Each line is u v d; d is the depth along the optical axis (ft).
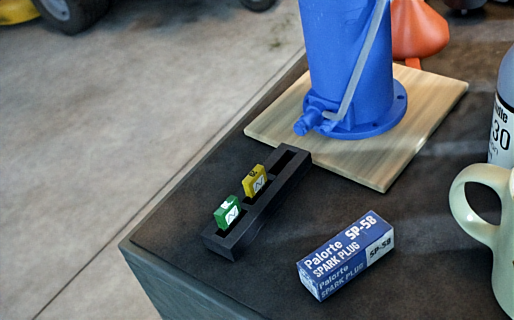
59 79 8.263
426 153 1.905
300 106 2.190
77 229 5.757
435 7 2.600
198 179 2.058
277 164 1.942
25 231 5.908
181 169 6.140
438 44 2.306
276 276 1.661
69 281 5.253
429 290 1.516
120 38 8.832
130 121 7.020
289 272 1.661
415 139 1.913
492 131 1.611
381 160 1.873
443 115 1.985
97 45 8.827
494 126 1.582
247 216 1.770
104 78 7.984
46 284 5.281
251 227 1.752
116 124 7.039
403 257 1.613
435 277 1.541
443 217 1.688
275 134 2.095
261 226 1.805
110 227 5.673
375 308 1.511
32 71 8.659
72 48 8.949
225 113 6.707
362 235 1.579
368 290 1.558
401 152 1.881
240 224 1.751
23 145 7.152
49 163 6.731
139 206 5.814
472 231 1.498
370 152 1.913
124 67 8.095
